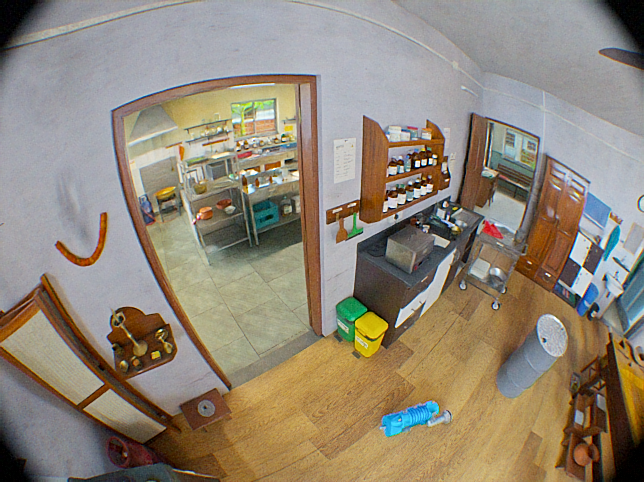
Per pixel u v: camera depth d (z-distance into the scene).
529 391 1.235
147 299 0.957
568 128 1.408
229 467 1.038
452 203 2.689
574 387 0.868
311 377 1.831
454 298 2.515
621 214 0.884
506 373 1.396
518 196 5.705
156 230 4.083
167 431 1.078
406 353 1.981
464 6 0.625
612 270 1.152
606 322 1.232
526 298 2.318
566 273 1.967
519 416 1.055
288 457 1.197
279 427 1.424
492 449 0.897
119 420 0.702
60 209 0.471
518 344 1.778
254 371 1.860
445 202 2.574
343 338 2.177
